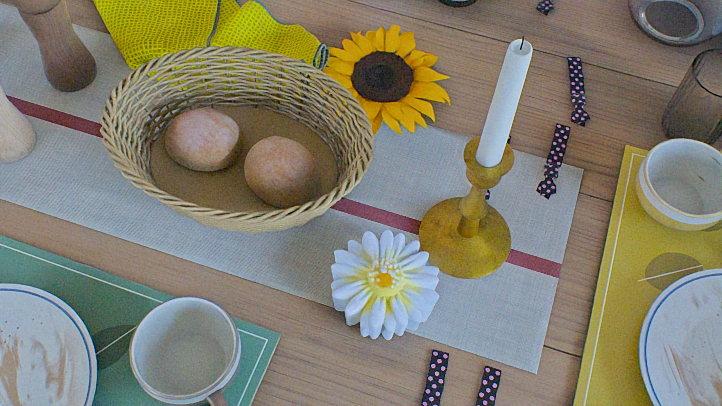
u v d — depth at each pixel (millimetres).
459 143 852
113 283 755
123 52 885
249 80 848
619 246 786
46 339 717
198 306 701
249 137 843
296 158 778
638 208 809
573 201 817
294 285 762
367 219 801
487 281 768
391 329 705
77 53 846
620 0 967
